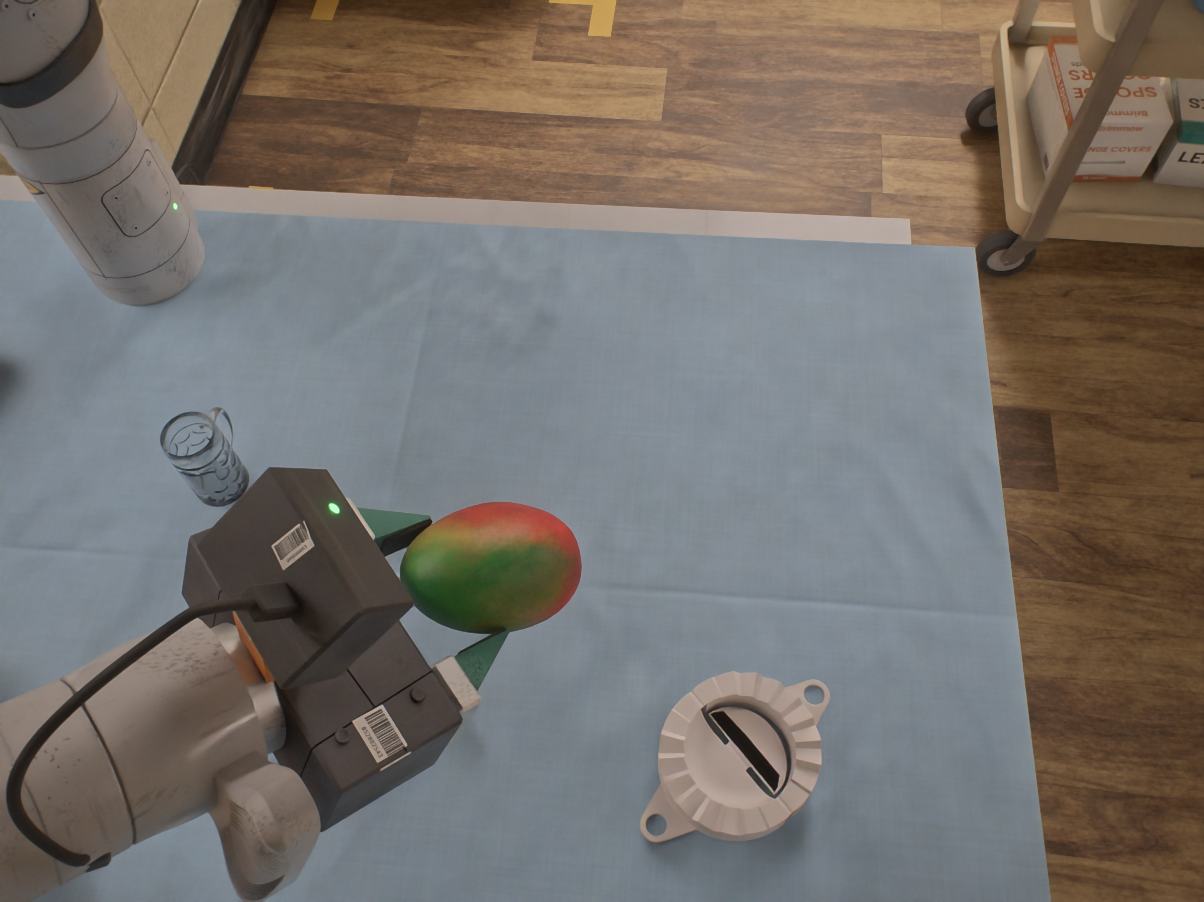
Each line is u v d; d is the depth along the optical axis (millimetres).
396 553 754
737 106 2135
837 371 820
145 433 809
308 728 422
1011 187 1757
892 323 841
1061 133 1724
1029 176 1795
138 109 1828
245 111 2164
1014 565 1630
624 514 764
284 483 379
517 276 875
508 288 869
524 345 840
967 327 837
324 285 875
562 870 646
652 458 786
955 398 805
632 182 2042
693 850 650
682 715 670
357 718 431
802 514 760
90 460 798
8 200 930
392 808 667
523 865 648
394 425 806
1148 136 1696
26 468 796
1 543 766
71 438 808
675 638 717
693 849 650
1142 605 1593
